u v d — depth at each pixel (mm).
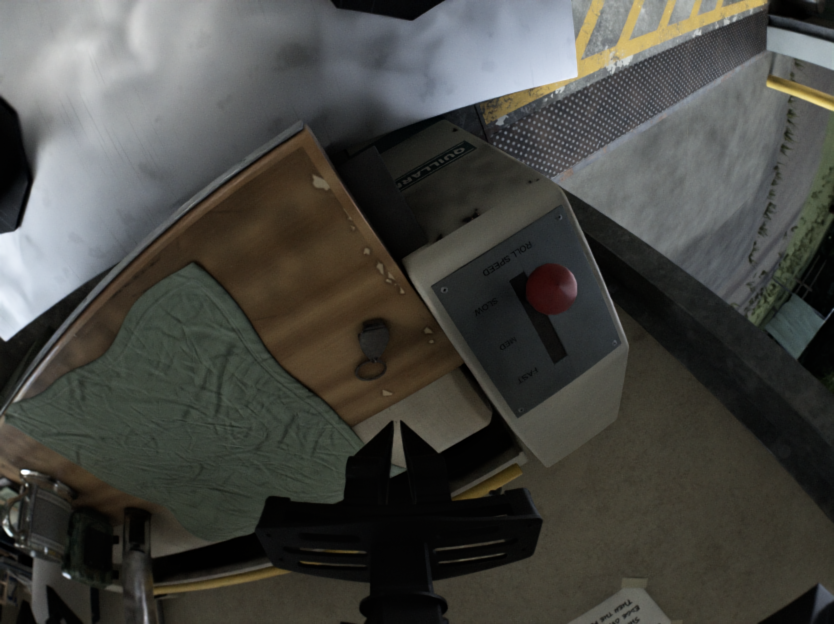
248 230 199
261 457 323
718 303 559
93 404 192
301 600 452
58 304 788
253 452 313
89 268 289
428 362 346
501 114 1255
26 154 188
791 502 308
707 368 563
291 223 211
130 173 275
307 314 252
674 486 444
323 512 135
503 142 1325
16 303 234
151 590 200
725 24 1482
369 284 263
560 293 198
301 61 310
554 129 1392
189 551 429
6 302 222
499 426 504
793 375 394
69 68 184
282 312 242
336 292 254
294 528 118
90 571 167
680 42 1418
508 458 424
